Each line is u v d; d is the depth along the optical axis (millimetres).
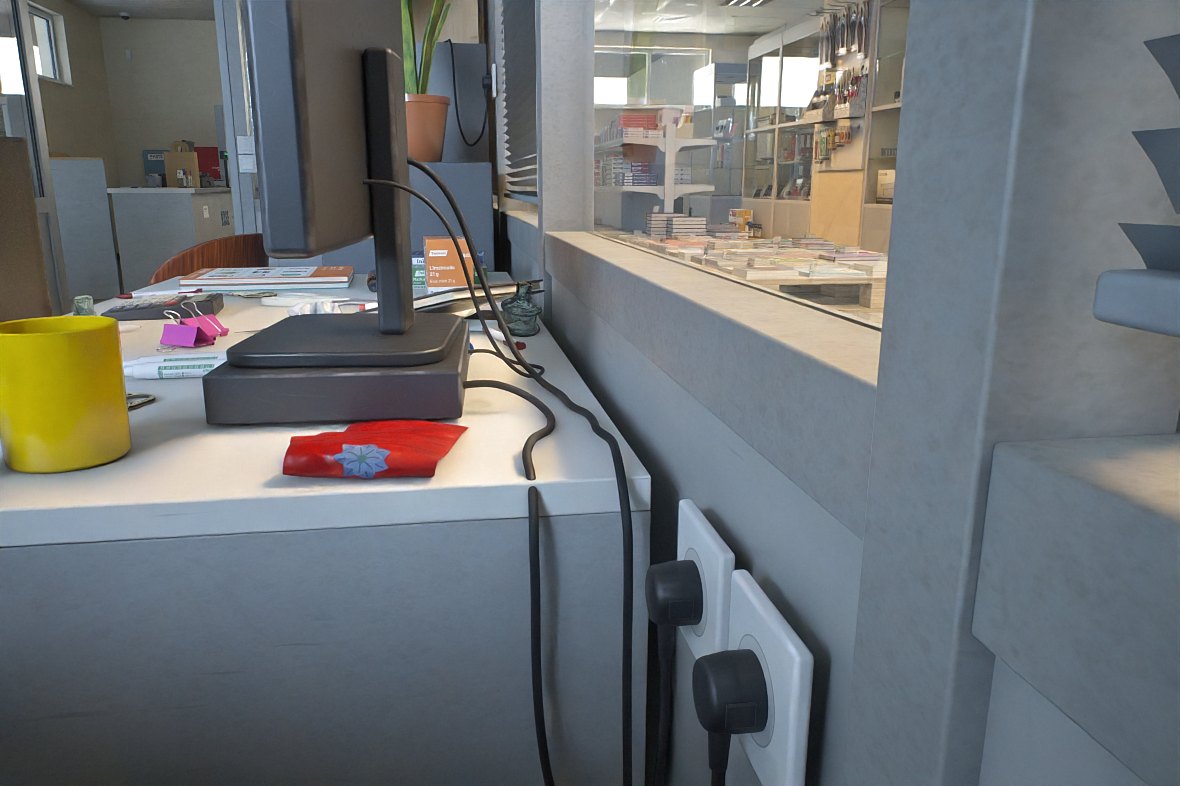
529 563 571
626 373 780
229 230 8221
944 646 257
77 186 6876
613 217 7306
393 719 583
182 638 546
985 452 238
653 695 717
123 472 575
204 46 10776
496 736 599
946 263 248
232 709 563
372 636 566
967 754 262
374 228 743
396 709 582
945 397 251
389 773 593
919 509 268
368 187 734
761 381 412
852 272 3317
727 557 445
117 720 553
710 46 11734
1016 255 225
